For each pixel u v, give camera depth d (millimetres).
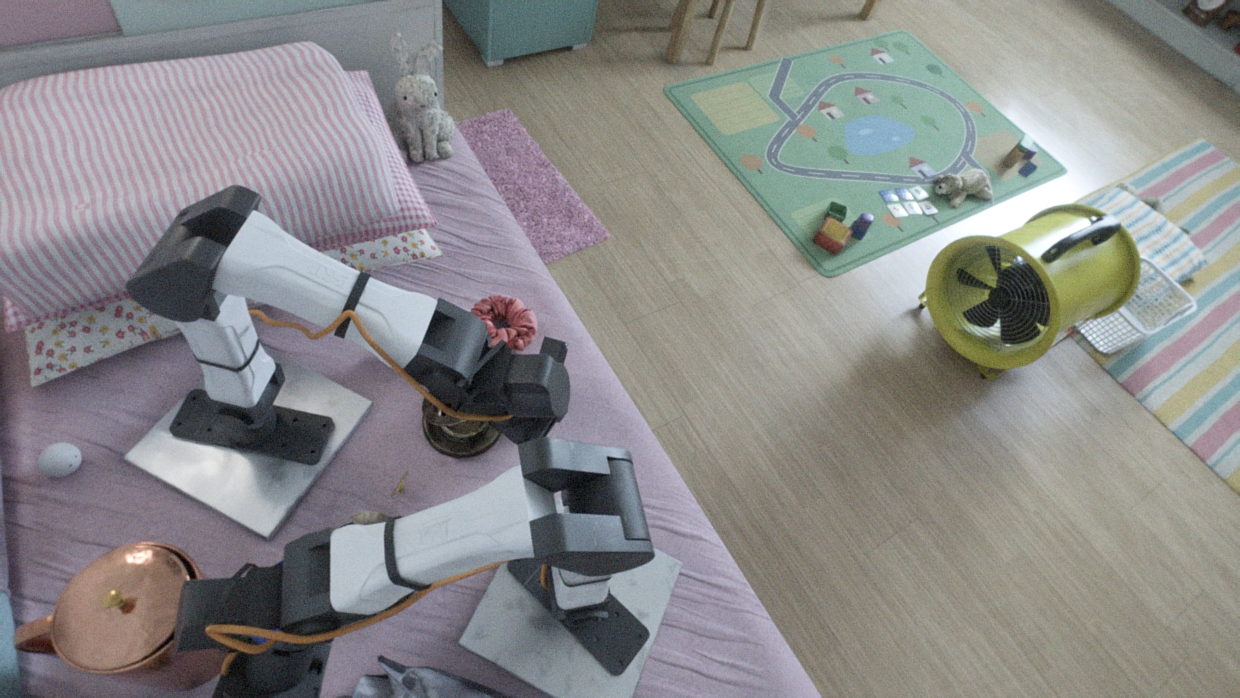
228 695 609
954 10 3227
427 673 794
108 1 971
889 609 1548
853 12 3040
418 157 1275
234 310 684
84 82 932
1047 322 1745
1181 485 1898
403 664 827
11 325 839
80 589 639
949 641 1532
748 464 1688
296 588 547
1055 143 2748
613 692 836
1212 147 2948
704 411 1750
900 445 1802
